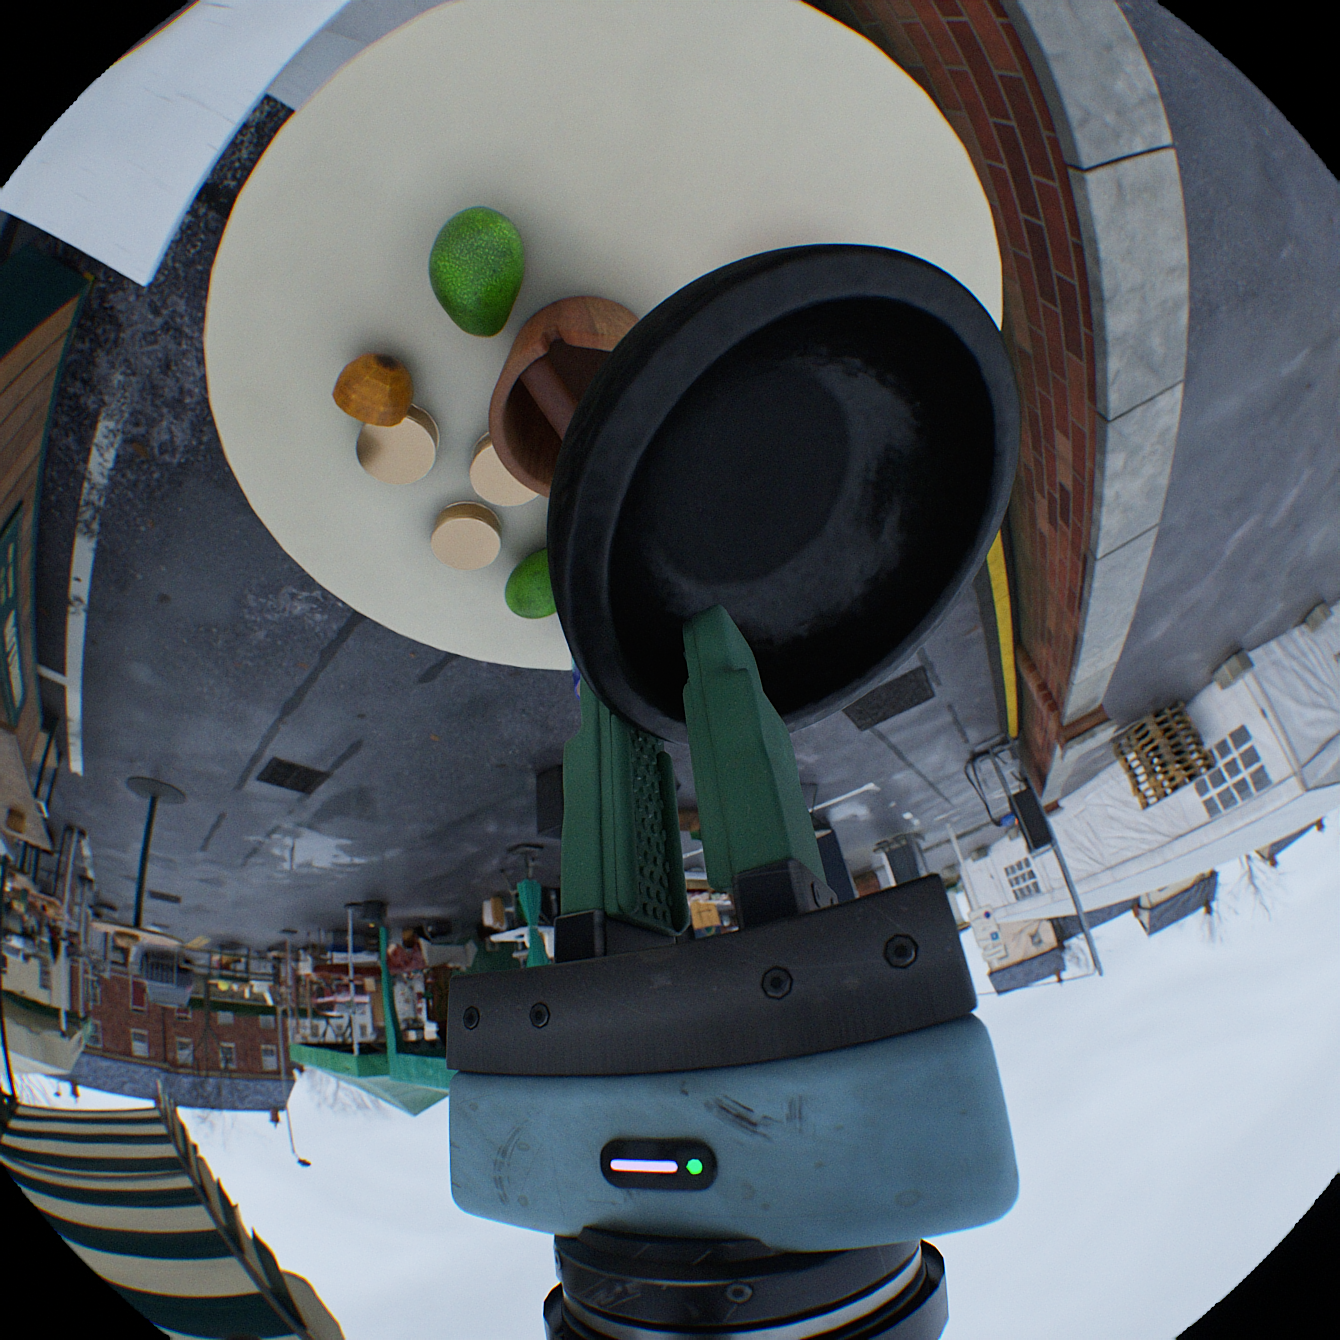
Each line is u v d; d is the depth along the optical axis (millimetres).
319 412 312
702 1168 53
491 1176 63
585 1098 67
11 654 893
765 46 165
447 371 318
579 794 117
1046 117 393
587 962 82
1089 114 320
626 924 101
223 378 260
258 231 191
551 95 181
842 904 68
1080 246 589
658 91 188
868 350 111
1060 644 2218
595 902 98
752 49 167
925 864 8875
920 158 228
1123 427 870
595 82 178
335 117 152
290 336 258
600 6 134
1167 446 925
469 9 118
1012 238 767
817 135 218
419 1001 10481
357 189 196
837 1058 56
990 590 2486
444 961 6644
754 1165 51
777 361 115
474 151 200
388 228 224
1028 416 1302
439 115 174
